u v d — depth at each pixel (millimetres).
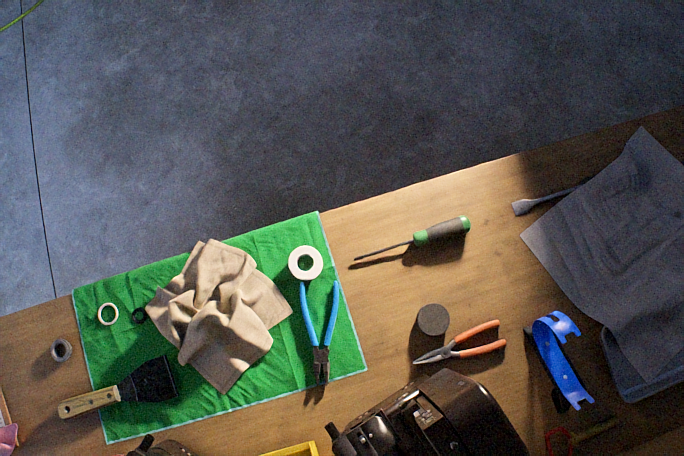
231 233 1761
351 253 832
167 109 1862
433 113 1840
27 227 1778
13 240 1769
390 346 801
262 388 789
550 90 1856
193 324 767
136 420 780
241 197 1787
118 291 822
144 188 1800
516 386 784
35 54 1932
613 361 777
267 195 1786
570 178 852
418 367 793
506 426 505
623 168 818
